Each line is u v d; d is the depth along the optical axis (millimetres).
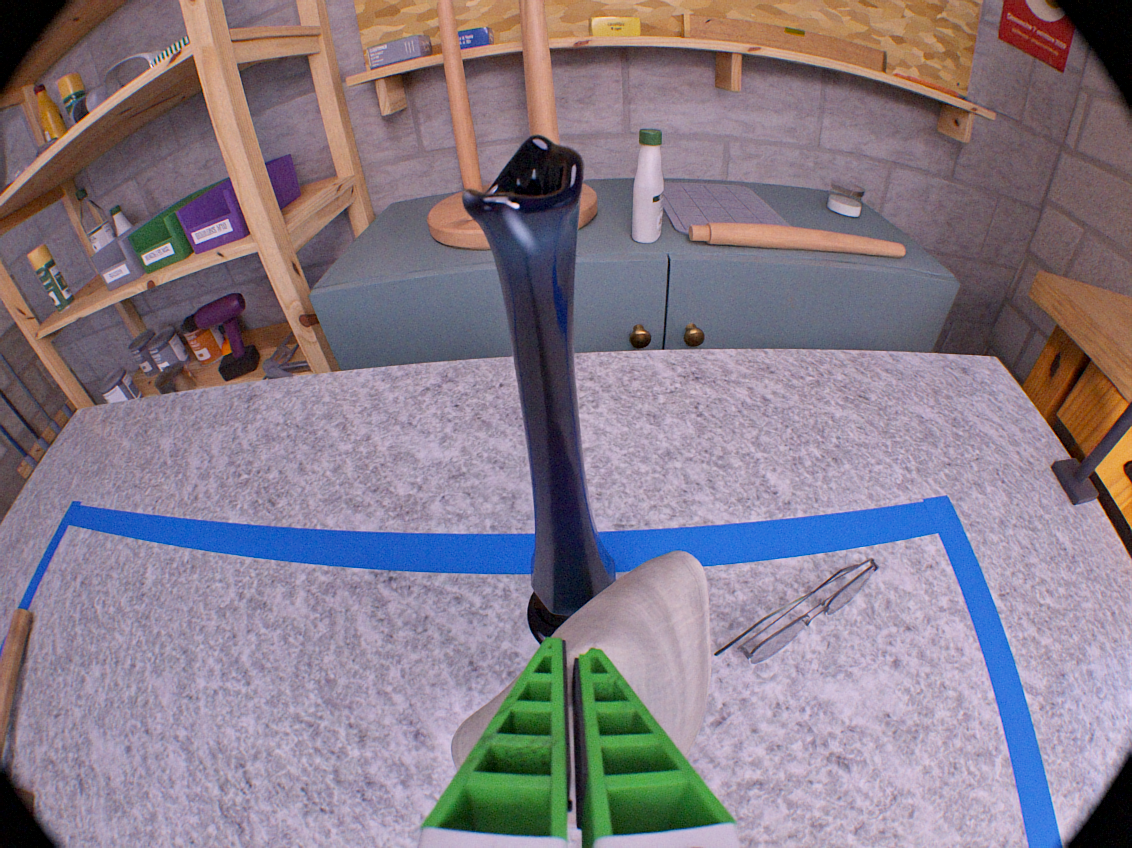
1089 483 284
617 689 90
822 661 255
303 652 285
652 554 332
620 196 802
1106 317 355
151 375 1076
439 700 263
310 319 720
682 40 575
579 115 798
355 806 207
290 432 458
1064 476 300
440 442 430
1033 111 549
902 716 212
